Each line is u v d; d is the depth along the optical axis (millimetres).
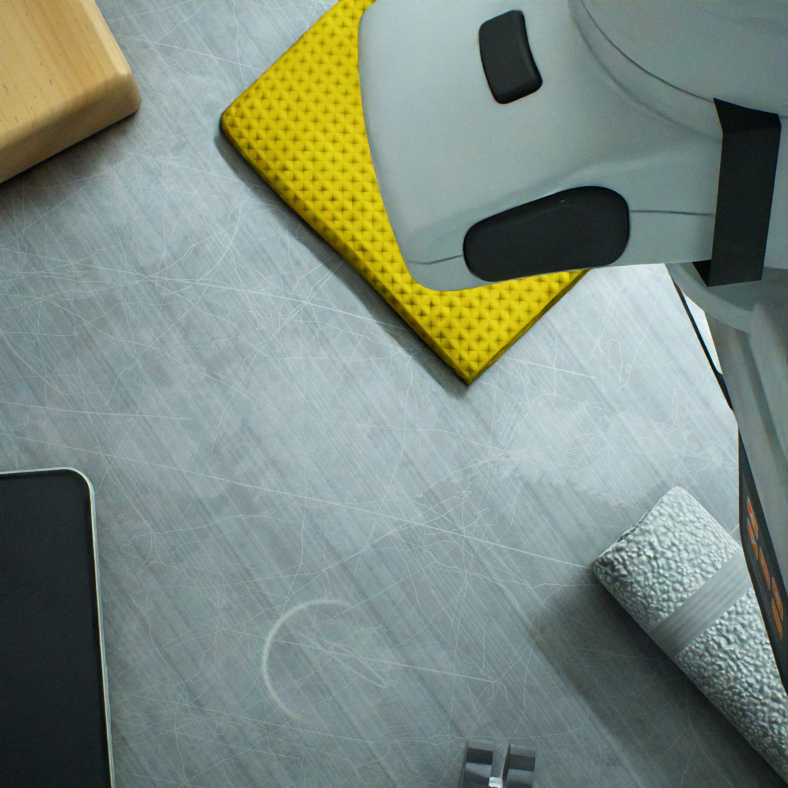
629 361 832
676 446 826
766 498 452
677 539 768
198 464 826
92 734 799
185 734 807
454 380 831
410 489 824
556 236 378
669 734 806
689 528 770
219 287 839
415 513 822
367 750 805
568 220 374
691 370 831
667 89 353
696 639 766
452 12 394
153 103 853
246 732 807
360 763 805
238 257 841
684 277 429
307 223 843
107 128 851
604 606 815
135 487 824
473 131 377
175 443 827
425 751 805
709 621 764
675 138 357
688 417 828
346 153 836
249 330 835
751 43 335
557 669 811
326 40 843
